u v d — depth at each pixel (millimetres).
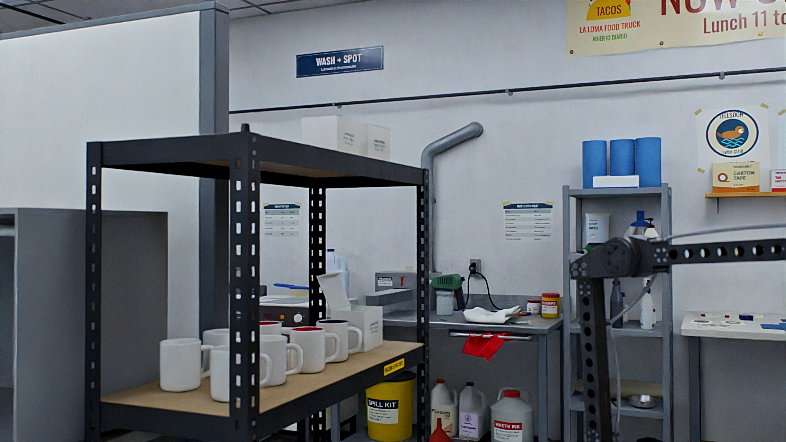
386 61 4426
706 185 3704
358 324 1926
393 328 4380
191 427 1298
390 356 1854
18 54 2071
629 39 3853
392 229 4393
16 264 1310
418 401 2080
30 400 1333
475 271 4001
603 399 1262
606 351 1277
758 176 3505
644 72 3832
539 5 4059
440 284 3879
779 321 3290
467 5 4227
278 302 4044
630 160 3705
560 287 3988
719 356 3668
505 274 4112
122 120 1914
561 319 3697
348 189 4515
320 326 1773
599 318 1273
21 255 1318
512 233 4097
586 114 3948
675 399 3746
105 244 1503
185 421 1304
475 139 4194
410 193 4350
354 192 4499
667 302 3374
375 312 1993
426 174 2062
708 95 3707
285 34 4715
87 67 1966
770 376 3576
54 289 1384
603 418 1258
